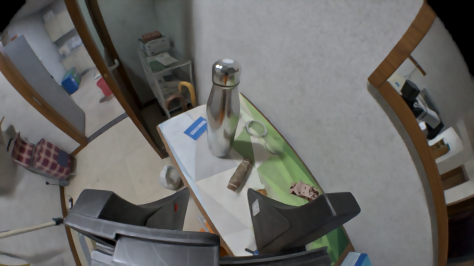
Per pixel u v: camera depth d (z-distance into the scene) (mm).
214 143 303
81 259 838
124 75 988
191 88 540
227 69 144
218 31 353
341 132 245
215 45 424
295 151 408
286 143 413
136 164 1282
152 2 489
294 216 61
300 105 311
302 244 68
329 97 226
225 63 143
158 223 73
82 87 1742
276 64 288
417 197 105
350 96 181
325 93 229
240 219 324
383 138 155
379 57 84
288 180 370
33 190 548
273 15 182
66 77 1297
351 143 233
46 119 602
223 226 315
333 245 313
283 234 71
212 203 331
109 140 1347
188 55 662
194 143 382
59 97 791
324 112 259
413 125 81
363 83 141
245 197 343
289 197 353
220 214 324
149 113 1520
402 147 121
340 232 328
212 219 318
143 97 1401
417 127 75
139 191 1195
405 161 122
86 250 789
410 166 113
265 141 401
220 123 233
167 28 634
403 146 118
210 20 334
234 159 376
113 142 1343
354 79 153
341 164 284
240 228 316
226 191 344
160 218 76
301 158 416
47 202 715
